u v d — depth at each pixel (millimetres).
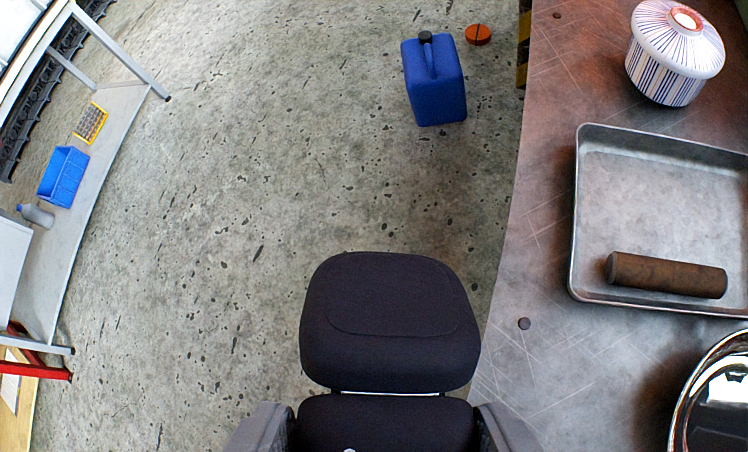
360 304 126
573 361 257
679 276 229
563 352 261
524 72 1246
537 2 384
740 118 276
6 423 1233
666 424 216
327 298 128
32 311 1407
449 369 110
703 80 247
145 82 1684
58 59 1597
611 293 263
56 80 2480
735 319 224
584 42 350
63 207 1555
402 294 133
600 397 241
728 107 283
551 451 236
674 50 237
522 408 255
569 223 294
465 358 112
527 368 265
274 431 100
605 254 274
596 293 266
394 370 108
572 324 267
